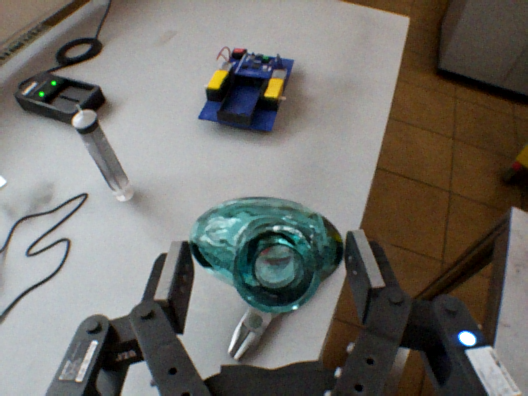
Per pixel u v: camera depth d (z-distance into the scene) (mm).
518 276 477
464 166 1407
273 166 429
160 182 416
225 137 456
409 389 933
